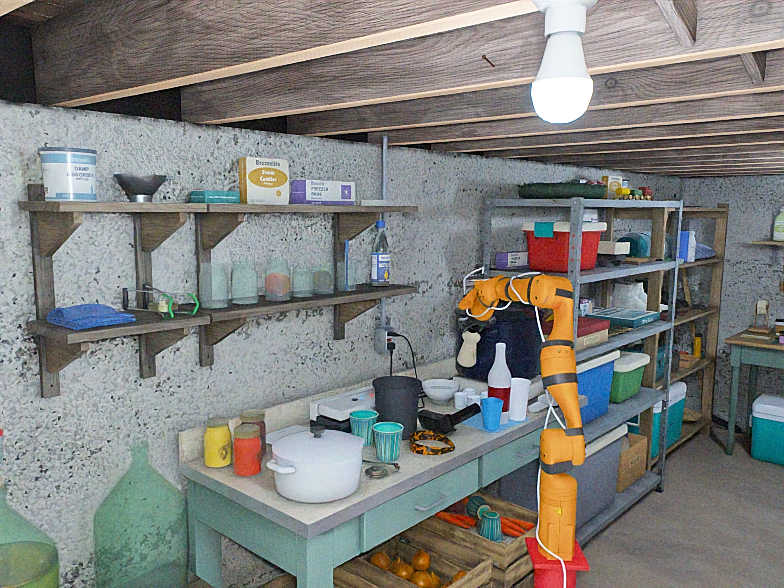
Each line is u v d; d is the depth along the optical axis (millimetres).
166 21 1266
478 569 2281
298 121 2250
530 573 2636
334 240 2369
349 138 2534
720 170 4366
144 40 1326
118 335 1551
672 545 3231
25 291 1636
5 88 1655
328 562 1691
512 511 2763
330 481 1684
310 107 1613
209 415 2060
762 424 4286
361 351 2545
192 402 2011
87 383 1769
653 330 3495
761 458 4319
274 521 1673
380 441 1961
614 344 3136
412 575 2402
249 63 1113
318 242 2326
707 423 4723
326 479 1679
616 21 1100
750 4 971
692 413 4674
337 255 2369
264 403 2217
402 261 2677
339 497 1710
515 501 3214
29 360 1652
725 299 4833
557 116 677
